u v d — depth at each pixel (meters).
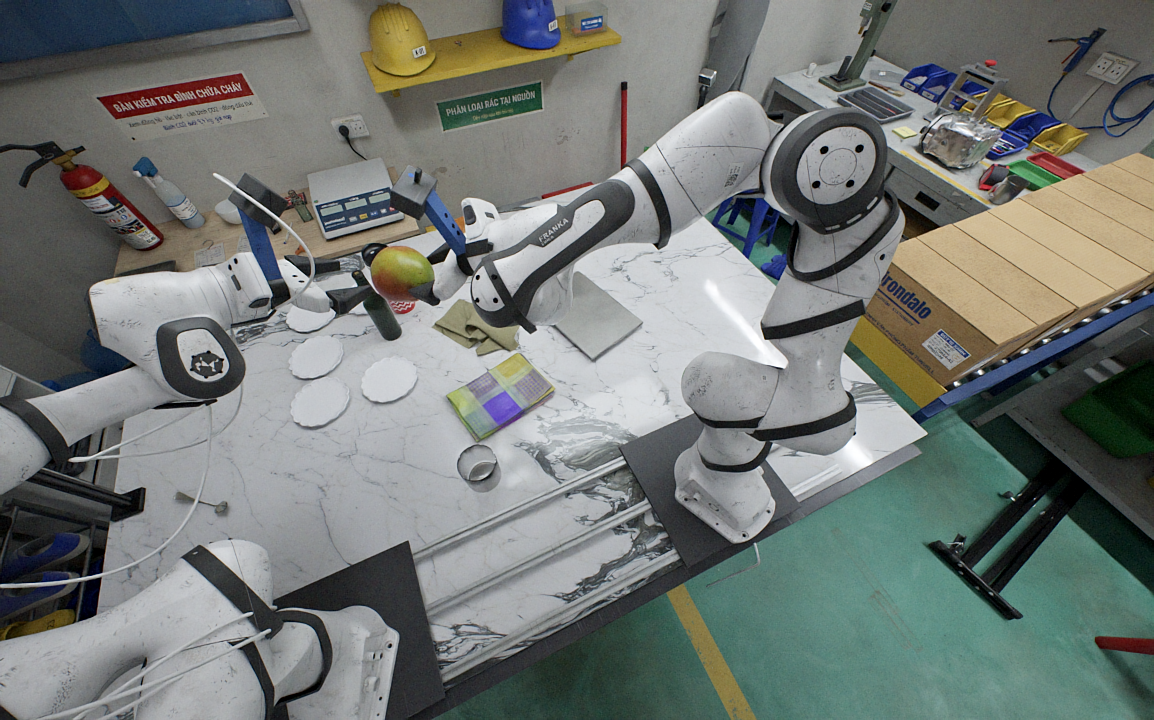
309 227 1.643
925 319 1.180
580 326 1.171
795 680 1.460
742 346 1.149
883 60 2.361
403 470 0.972
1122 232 1.242
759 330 1.178
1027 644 1.504
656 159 0.488
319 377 1.120
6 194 1.433
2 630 1.244
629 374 1.106
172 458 1.000
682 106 2.225
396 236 1.611
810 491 0.927
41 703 0.371
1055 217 1.288
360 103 1.640
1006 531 1.681
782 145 0.427
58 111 1.334
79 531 1.464
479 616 0.807
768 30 2.090
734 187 0.497
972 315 1.093
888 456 0.971
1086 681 1.443
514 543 0.879
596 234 0.494
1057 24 1.766
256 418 1.055
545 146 2.087
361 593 0.809
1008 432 1.954
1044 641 1.508
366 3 1.428
